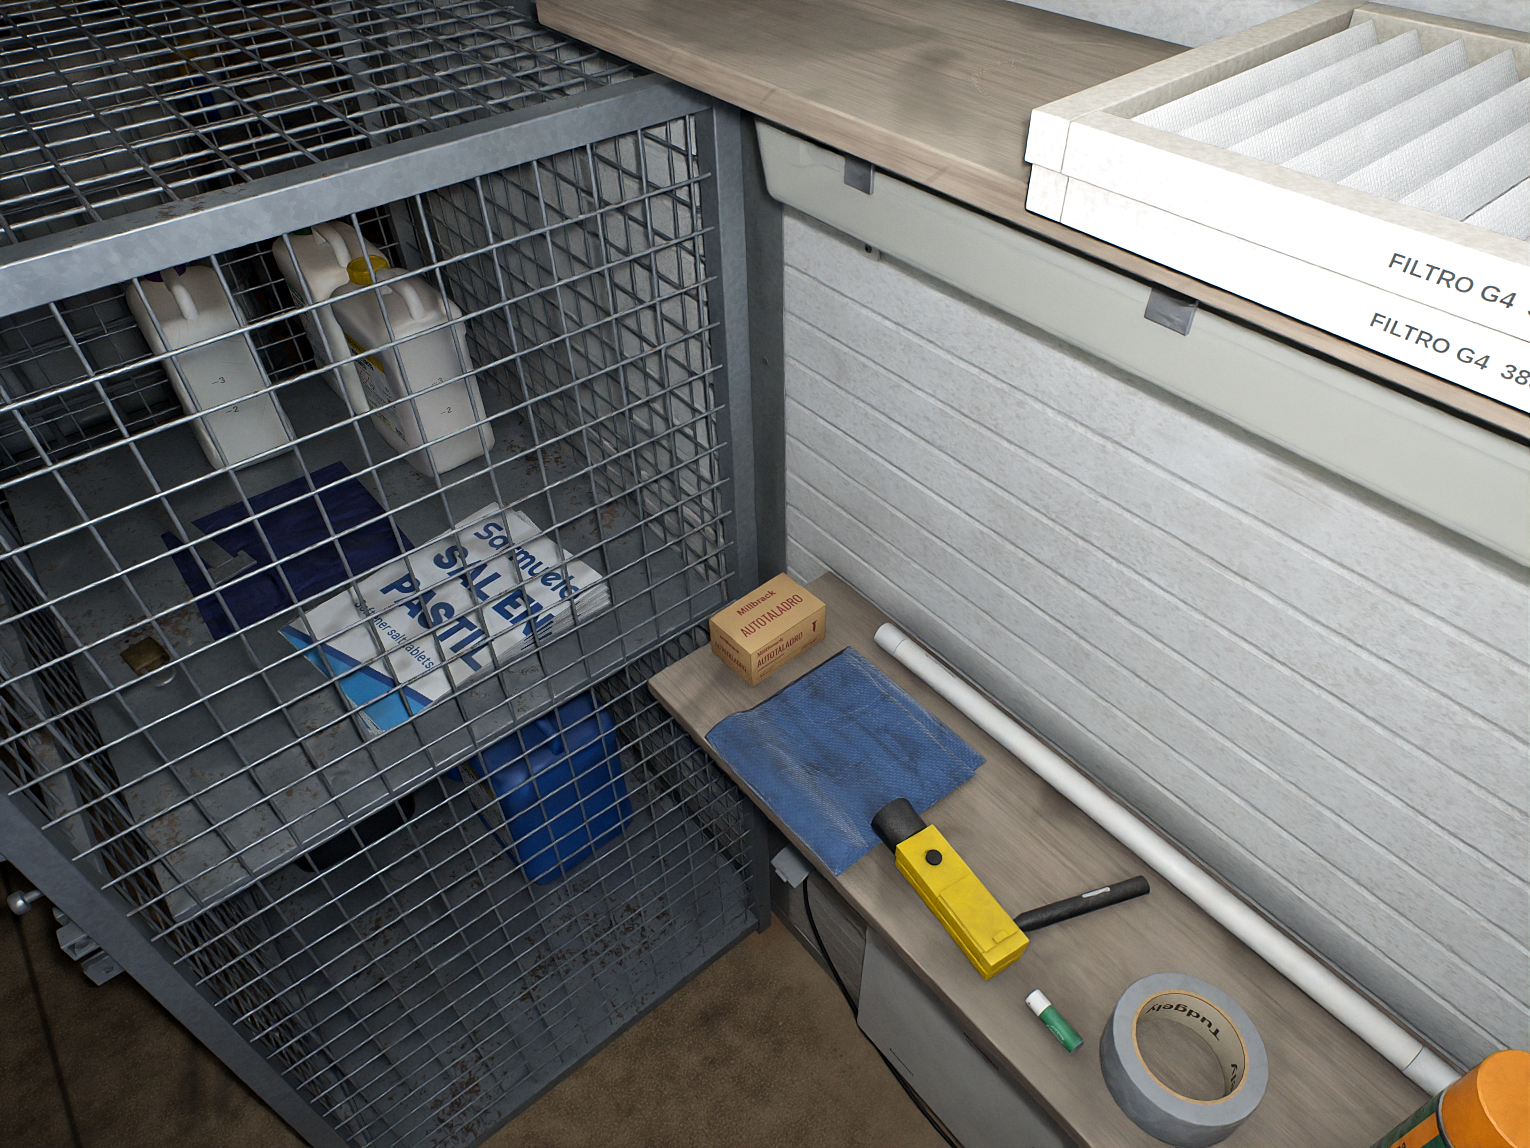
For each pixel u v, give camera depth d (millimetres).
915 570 1017
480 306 1680
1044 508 826
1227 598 719
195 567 1354
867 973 1398
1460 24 448
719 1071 1720
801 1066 1723
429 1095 1644
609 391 1329
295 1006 1725
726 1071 1720
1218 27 546
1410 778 667
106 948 911
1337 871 756
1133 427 716
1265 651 714
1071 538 818
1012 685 975
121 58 929
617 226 1180
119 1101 1703
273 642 1250
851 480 1036
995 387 807
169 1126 1673
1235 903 817
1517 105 398
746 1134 1647
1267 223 331
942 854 842
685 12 630
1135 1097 703
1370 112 403
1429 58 427
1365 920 755
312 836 1046
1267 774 766
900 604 1069
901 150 474
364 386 1490
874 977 1383
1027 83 520
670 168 969
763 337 1039
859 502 1041
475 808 1998
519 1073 1667
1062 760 926
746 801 1603
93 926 889
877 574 1078
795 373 1025
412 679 989
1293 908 810
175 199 679
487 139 736
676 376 1236
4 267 591
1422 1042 759
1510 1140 534
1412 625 616
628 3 648
